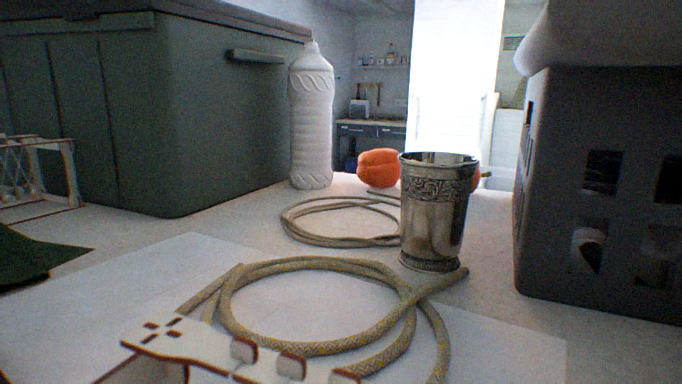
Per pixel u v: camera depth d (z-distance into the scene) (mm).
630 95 291
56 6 526
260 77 662
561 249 333
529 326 310
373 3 3782
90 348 274
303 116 679
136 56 491
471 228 528
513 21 3970
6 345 277
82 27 513
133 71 499
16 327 297
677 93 280
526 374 257
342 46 4464
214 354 118
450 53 2949
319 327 303
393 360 268
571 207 323
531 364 267
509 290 366
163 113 502
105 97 529
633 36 236
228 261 413
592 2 235
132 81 504
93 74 532
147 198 543
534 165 334
